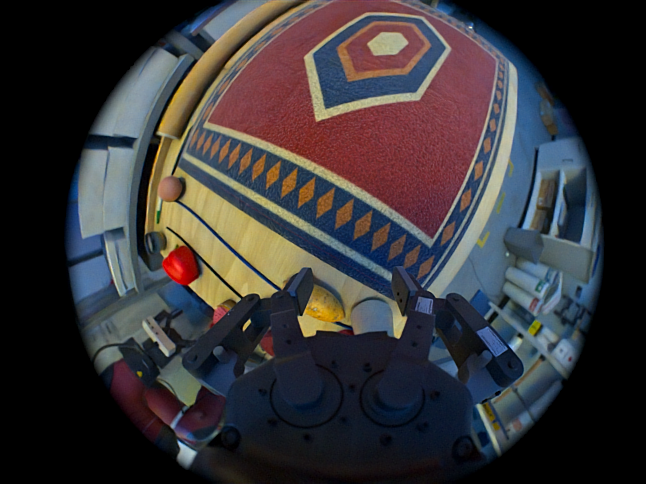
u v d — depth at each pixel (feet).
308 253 0.756
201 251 0.827
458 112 0.468
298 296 0.295
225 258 0.815
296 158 0.629
